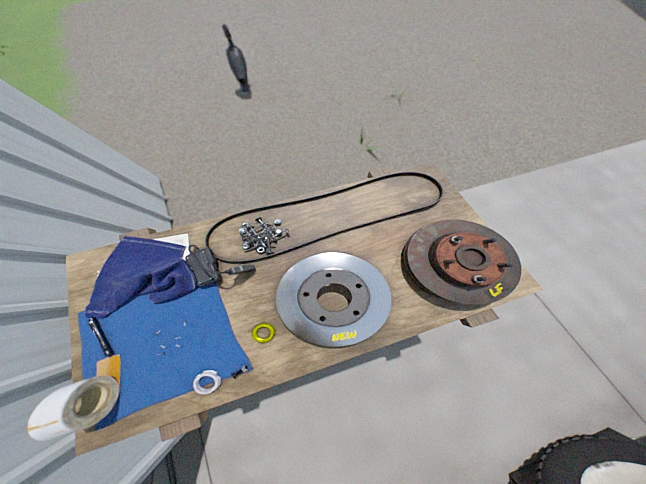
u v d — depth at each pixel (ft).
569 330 3.851
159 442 2.294
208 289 1.809
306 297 1.616
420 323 1.721
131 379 1.564
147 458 2.096
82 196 2.824
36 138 2.599
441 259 1.661
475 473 3.117
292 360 1.618
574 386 3.529
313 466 3.137
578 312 3.969
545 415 3.381
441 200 2.159
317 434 3.277
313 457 3.175
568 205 4.838
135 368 1.590
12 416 1.481
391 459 3.171
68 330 2.006
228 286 1.824
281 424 3.321
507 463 3.161
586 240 4.516
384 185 2.224
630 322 3.908
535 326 3.874
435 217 2.085
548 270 4.267
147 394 1.529
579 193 4.961
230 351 1.634
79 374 1.577
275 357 1.625
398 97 6.158
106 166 3.431
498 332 3.833
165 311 1.743
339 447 3.220
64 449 1.596
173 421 1.475
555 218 4.711
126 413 1.487
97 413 1.362
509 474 3.100
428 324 1.718
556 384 3.539
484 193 4.948
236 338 1.673
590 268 4.287
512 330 3.846
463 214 2.099
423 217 2.085
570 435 3.288
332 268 1.754
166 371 1.584
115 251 1.929
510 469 3.136
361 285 1.663
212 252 1.858
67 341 1.961
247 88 5.936
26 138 2.483
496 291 1.664
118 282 1.754
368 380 3.546
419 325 1.715
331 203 2.139
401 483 3.073
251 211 2.089
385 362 3.646
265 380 1.568
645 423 3.349
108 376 1.515
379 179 2.252
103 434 1.446
